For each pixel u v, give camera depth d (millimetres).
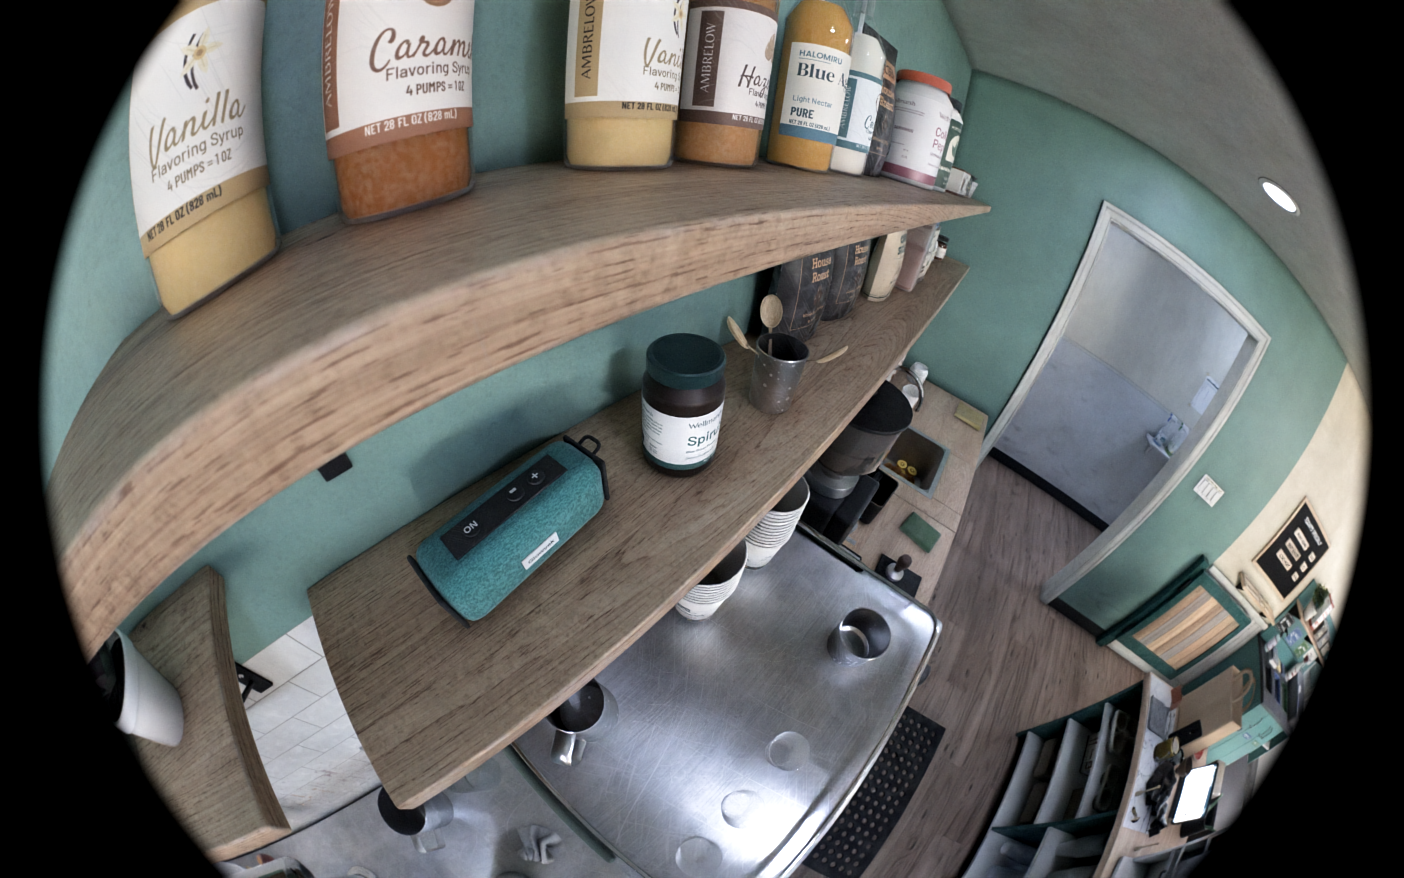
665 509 389
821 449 485
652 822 286
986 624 1724
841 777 334
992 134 1129
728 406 523
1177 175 584
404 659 229
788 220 159
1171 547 1063
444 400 312
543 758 326
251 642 180
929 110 513
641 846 260
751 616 505
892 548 1105
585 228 105
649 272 115
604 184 171
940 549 1105
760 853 260
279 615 214
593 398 472
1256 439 561
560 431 455
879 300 895
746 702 412
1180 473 977
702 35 207
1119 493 2034
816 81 296
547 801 282
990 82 1000
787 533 479
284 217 136
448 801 441
